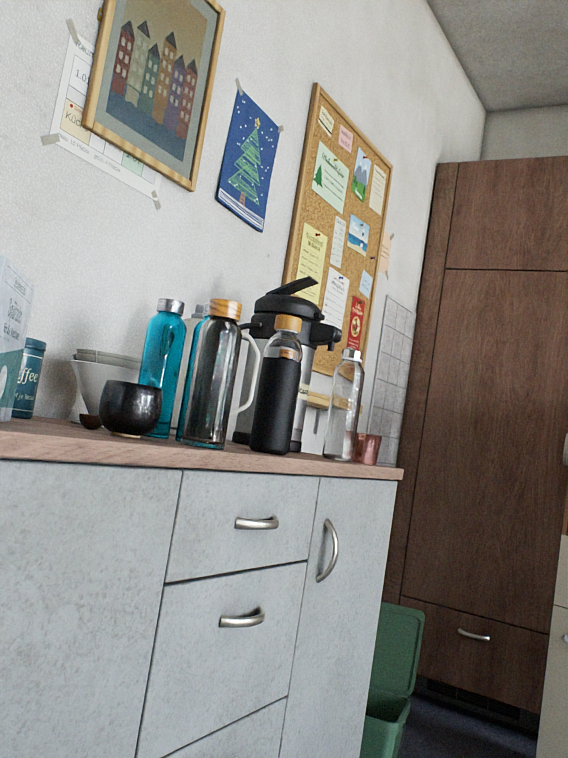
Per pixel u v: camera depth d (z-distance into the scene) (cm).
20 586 72.0
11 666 71.9
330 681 139.0
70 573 77.7
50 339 130.0
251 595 110.7
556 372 258.6
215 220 169.5
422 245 290.1
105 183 138.3
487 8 270.1
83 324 136.5
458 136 317.2
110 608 83.6
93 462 82.2
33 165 123.5
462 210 286.3
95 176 135.9
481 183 284.2
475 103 334.2
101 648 82.9
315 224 209.4
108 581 82.9
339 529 136.6
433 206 292.8
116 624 84.7
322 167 209.8
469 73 317.3
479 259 279.6
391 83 250.1
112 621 84.1
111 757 86.0
